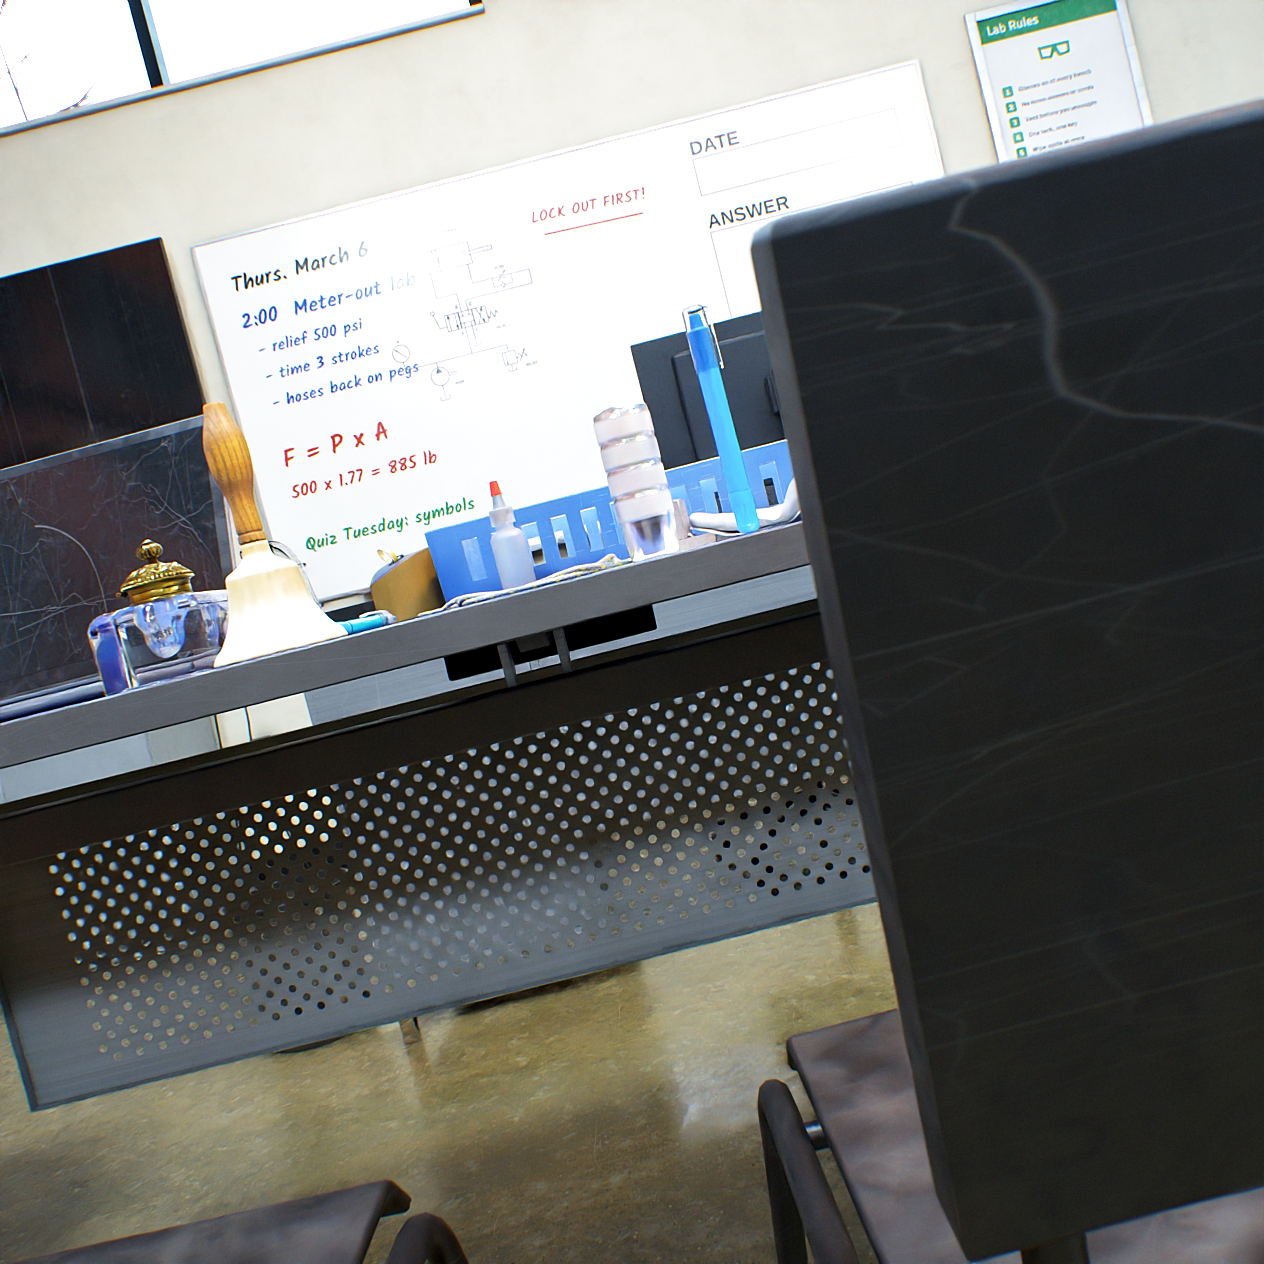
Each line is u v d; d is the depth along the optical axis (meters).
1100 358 0.208
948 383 0.207
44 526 1.056
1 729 0.651
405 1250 0.588
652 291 3.737
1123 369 0.209
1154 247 0.203
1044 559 0.217
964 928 0.235
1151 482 0.214
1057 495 0.214
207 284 3.731
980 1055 0.243
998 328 0.205
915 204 0.198
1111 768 0.229
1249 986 0.244
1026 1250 0.267
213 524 1.032
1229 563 0.219
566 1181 1.483
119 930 1.126
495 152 3.728
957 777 0.227
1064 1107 0.249
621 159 3.716
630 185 3.720
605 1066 1.799
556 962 1.129
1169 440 0.212
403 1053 2.069
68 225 3.734
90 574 1.037
